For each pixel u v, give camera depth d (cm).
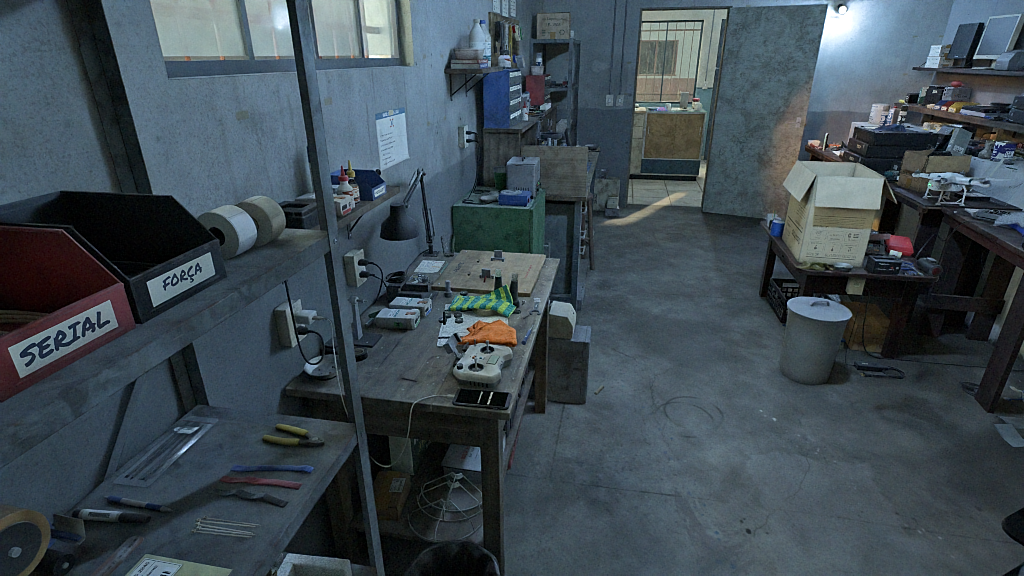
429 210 266.8
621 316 375.7
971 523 208.8
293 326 151.2
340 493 172.3
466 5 303.5
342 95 176.4
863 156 423.2
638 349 333.6
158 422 112.2
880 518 211.4
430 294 210.0
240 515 91.1
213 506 92.9
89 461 97.5
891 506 216.9
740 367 313.7
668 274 446.7
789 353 298.4
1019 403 279.8
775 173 572.3
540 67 466.0
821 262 302.8
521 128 332.3
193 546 85.4
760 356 324.9
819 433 258.8
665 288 420.1
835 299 381.0
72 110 90.1
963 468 236.4
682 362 319.2
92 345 57.3
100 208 76.2
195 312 66.3
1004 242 264.8
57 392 50.6
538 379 267.2
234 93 127.3
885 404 279.8
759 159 574.8
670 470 236.5
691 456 244.6
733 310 383.3
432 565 158.3
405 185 234.3
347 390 111.0
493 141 336.8
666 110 745.9
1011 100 422.6
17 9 80.9
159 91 106.7
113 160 96.9
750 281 431.9
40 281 62.4
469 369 153.8
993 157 354.3
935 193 352.9
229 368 132.3
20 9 81.3
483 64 278.6
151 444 107.9
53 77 86.7
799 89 536.4
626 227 568.8
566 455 245.8
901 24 521.9
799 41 522.8
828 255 308.4
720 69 569.9
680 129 747.2
